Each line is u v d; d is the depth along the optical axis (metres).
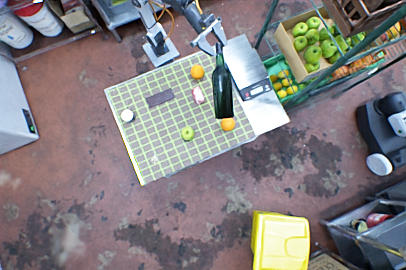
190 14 0.737
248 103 1.211
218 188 1.982
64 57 2.167
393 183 1.997
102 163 2.011
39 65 2.153
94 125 2.065
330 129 2.071
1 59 1.967
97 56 2.171
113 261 1.885
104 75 2.141
